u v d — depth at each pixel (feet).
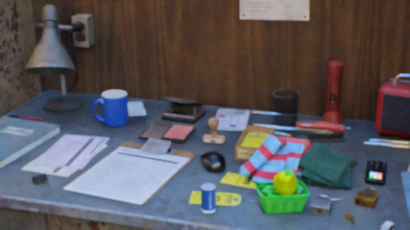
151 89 7.442
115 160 5.888
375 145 6.191
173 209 5.070
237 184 5.451
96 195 5.273
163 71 7.322
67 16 7.434
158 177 5.563
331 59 6.725
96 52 7.484
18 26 7.176
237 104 7.198
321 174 5.399
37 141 6.210
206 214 4.995
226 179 5.538
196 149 6.129
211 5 6.899
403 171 5.681
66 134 6.491
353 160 5.776
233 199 5.208
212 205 4.987
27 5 7.306
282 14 6.708
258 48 6.910
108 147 6.187
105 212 5.059
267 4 6.718
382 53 6.558
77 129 6.611
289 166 5.473
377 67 6.619
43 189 5.403
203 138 6.243
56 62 6.376
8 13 6.978
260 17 6.785
